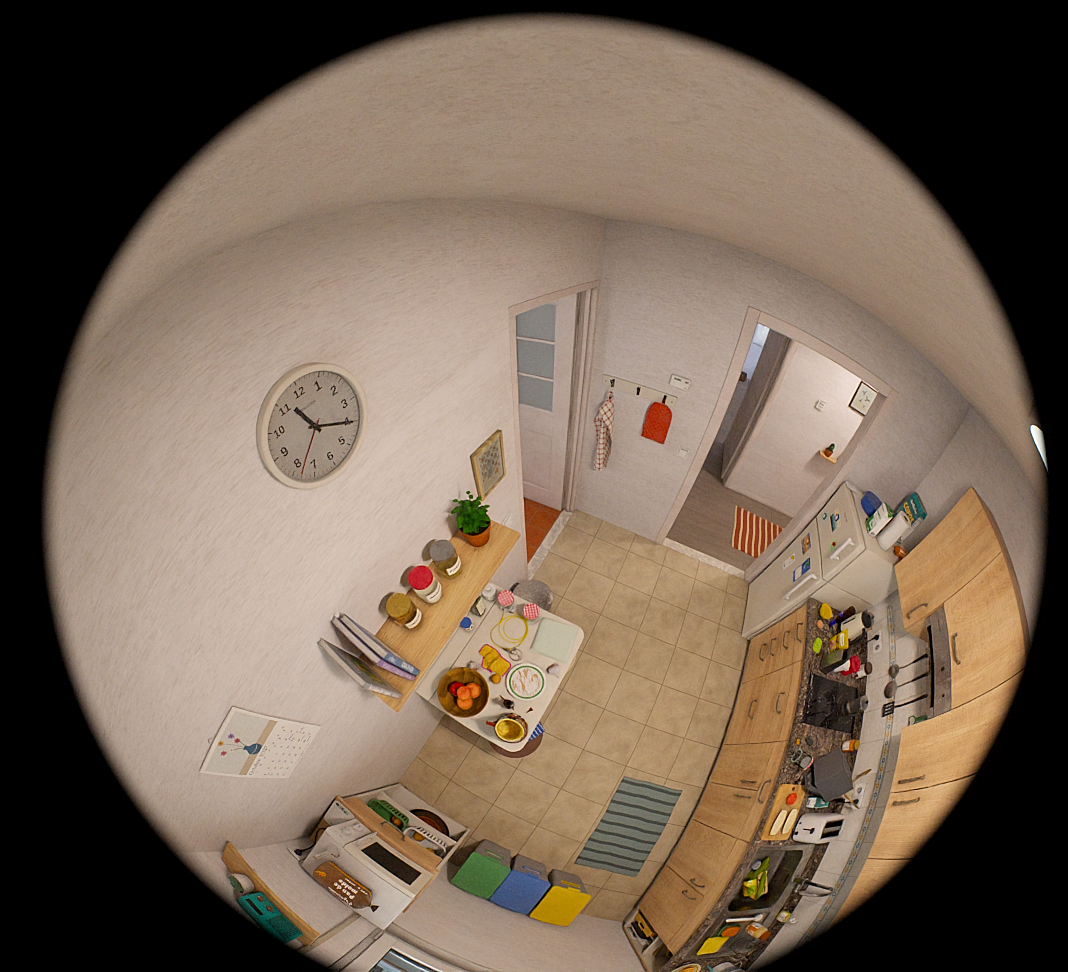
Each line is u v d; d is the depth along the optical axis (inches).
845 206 2.88
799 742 35.51
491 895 32.51
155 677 6.95
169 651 8.90
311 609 24.22
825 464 91.65
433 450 34.45
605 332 64.97
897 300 8.45
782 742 39.15
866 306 22.75
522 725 44.49
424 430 31.65
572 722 71.76
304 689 24.48
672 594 96.33
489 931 18.12
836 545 50.05
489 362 36.67
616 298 57.25
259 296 10.03
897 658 31.01
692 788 56.13
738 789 41.14
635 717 71.98
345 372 18.40
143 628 6.76
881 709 28.37
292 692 22.70
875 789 15.74
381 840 26.54
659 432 75.97
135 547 6.56
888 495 46.66
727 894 16.43
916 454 35.15
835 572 48.45
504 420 46.46
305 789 24.18
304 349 15.38
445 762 62.66
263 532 17.46
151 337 4.27
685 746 64.94
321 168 3.75
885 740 21.99
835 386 70.45
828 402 76.04
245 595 16.56
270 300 10.93
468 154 6.88
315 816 25.76
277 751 19.72
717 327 50.87
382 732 43.42
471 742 67.16
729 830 32.60
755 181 5.23
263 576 18.17
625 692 76.87
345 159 3.90
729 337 50.96
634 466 90.67
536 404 86.83
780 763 35.30
